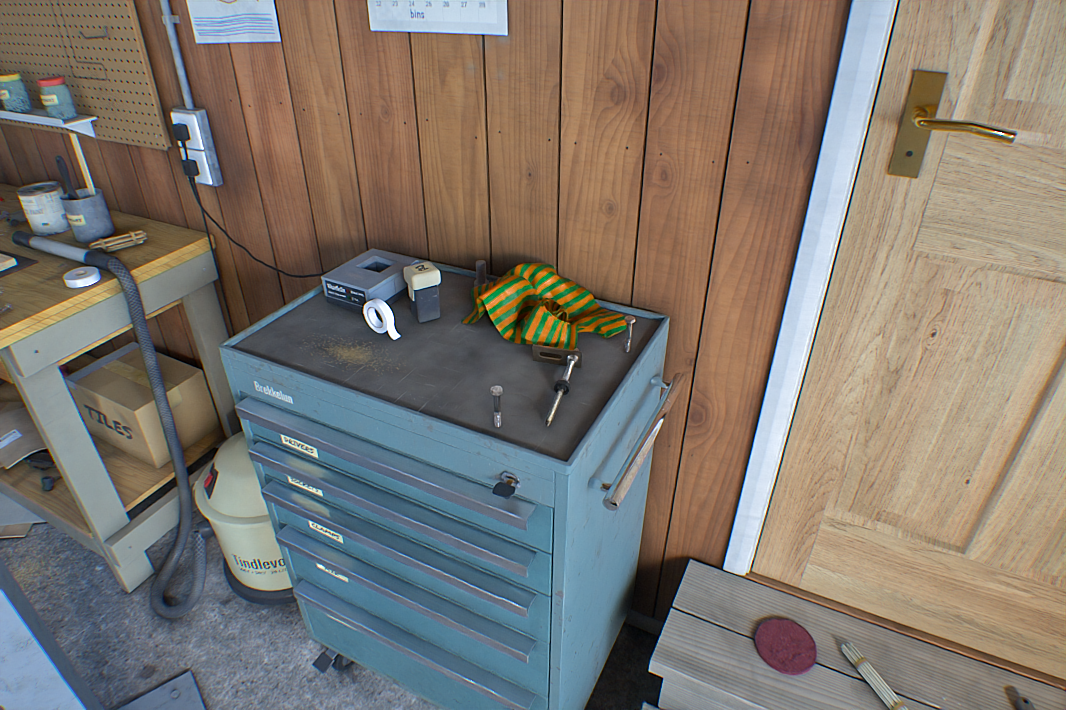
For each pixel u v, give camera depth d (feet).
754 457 4.300
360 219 4.946
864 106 3.054
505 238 4.423
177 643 5.667
